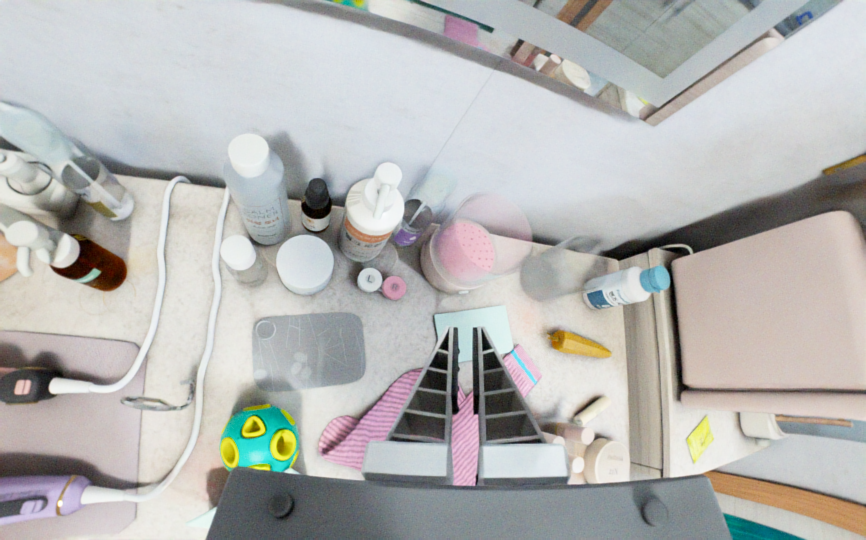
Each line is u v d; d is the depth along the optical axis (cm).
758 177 37.8
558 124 32.9
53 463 24.6
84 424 26.3
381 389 38.8
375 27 22.9
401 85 28.7
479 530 6.7
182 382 28.4
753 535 75.4
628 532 6.4
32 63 22.7
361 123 33.8
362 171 43.0
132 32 20.8
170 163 39.7
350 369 37.9
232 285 35.2
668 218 52.1
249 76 26.9
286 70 26.6
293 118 32.8
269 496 7.3
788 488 54.7
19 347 25.4
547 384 47.2
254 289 36.0
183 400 30.9
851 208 41.9
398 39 24.0
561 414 47.0
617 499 6.9
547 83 27.7
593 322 52.9
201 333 33.0
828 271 30.9
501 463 9.3
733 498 69.0
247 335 34.7
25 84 24.6
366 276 39.5
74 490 23.0
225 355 33.5
